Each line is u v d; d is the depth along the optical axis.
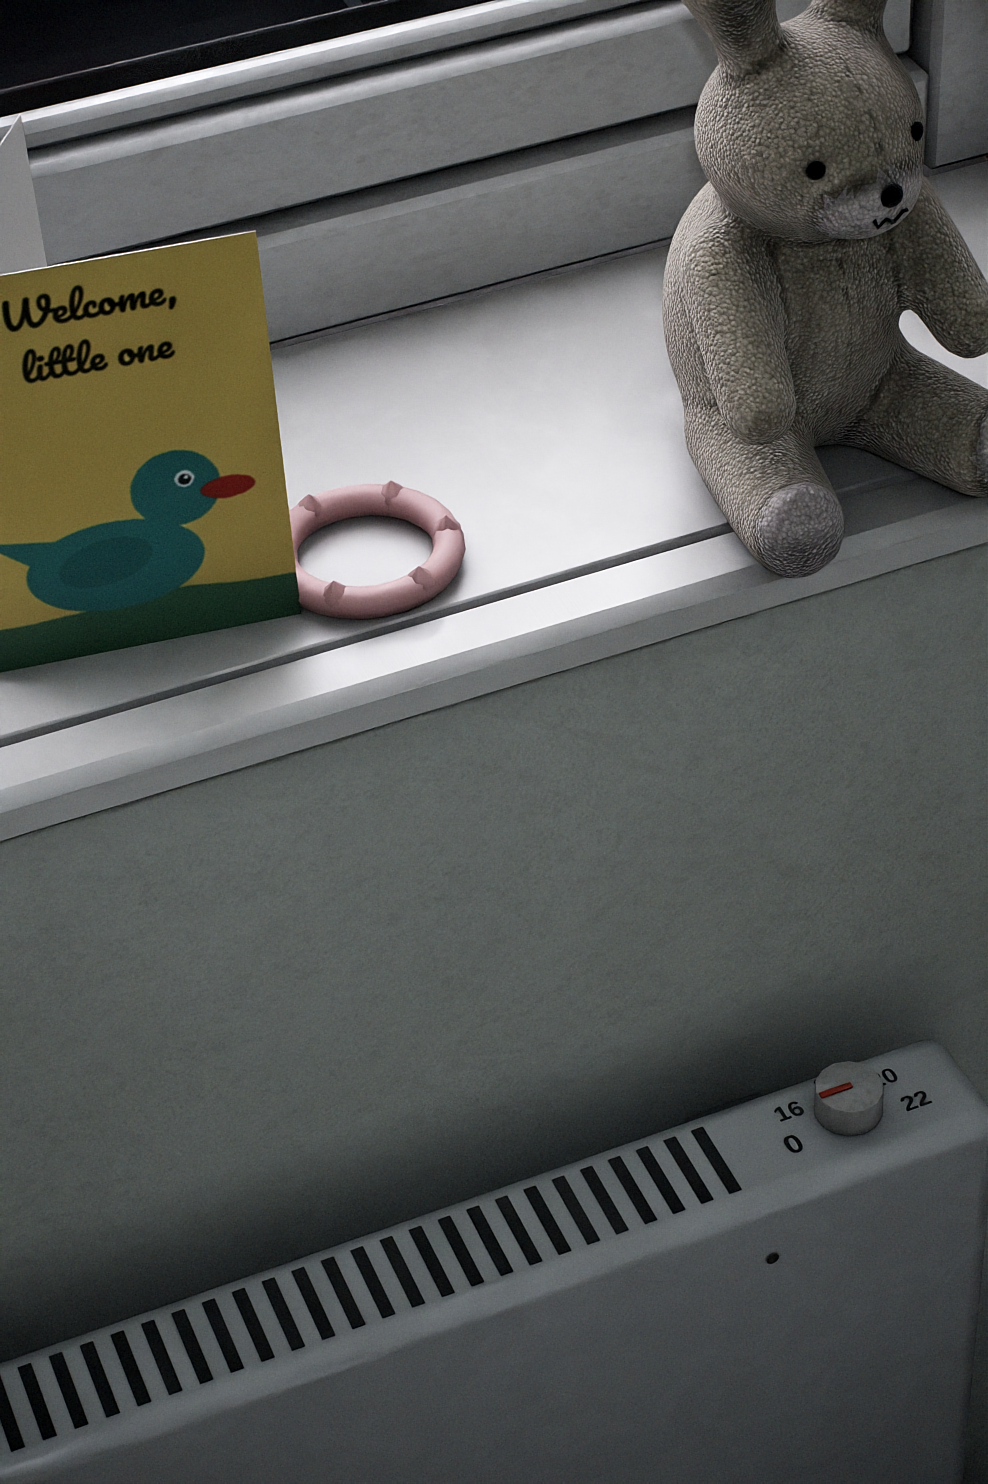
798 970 1.387
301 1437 1.296
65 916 1.185
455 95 1.279
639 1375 1.369
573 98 1.303
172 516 1.119
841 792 1.322
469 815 1.239
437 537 1.179
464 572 1.179
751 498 1.150
